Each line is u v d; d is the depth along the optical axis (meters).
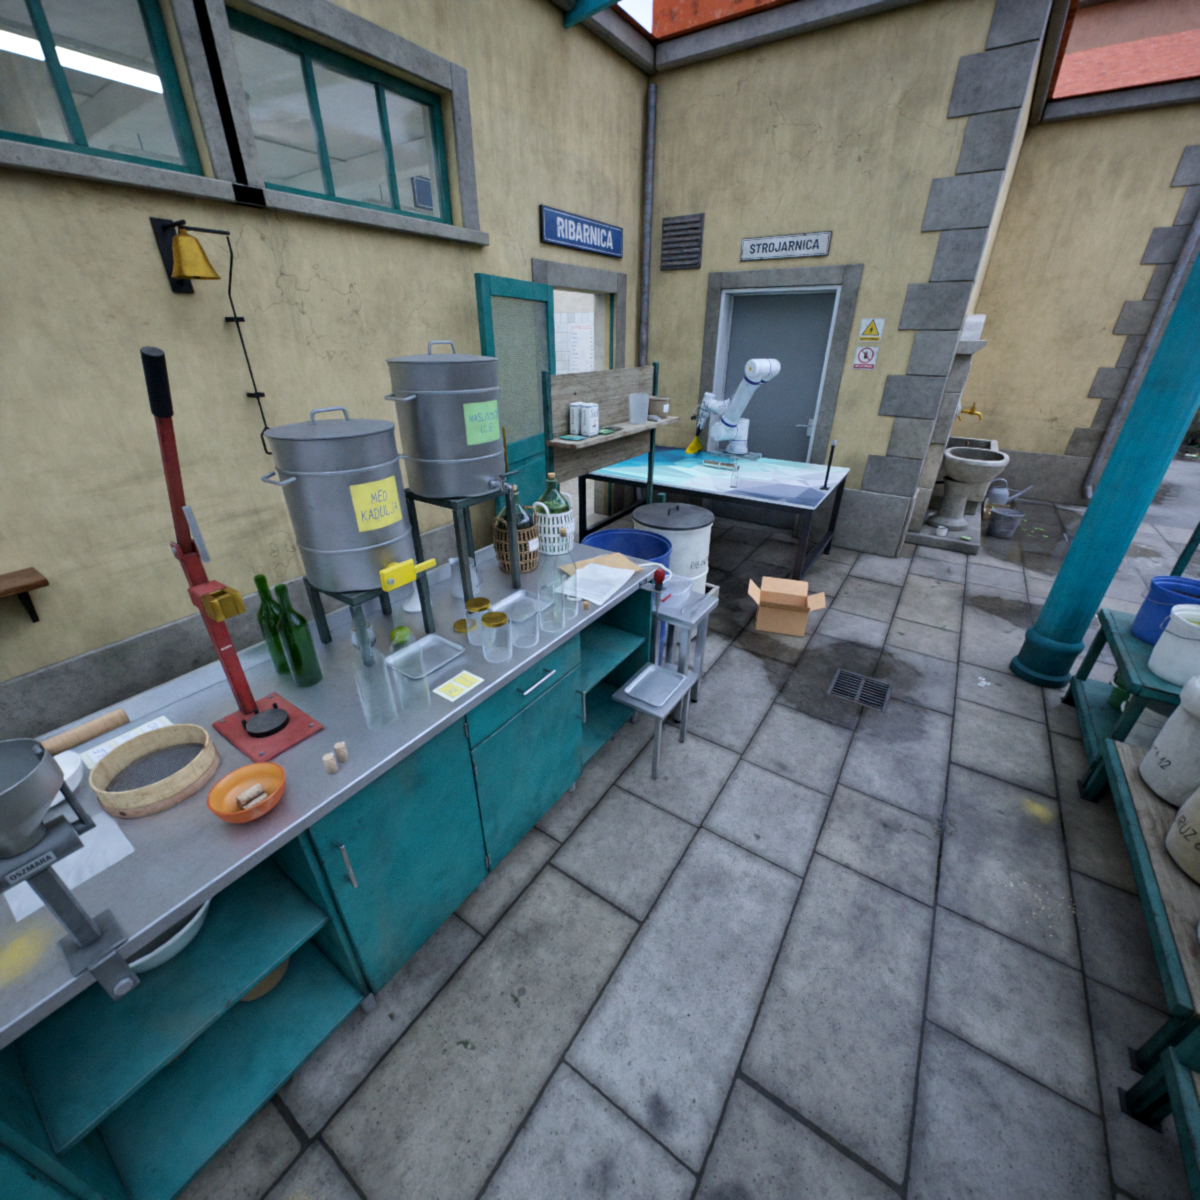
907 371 4.004
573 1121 1.285
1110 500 2.471
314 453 1.261
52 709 2.136
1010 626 3.495
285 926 1.230
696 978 1.578
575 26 3.478
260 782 1.110
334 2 2.324
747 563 4.454
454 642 1.618
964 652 3.208
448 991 1.544
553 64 3.413
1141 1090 1.261
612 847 1.986
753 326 4.694
